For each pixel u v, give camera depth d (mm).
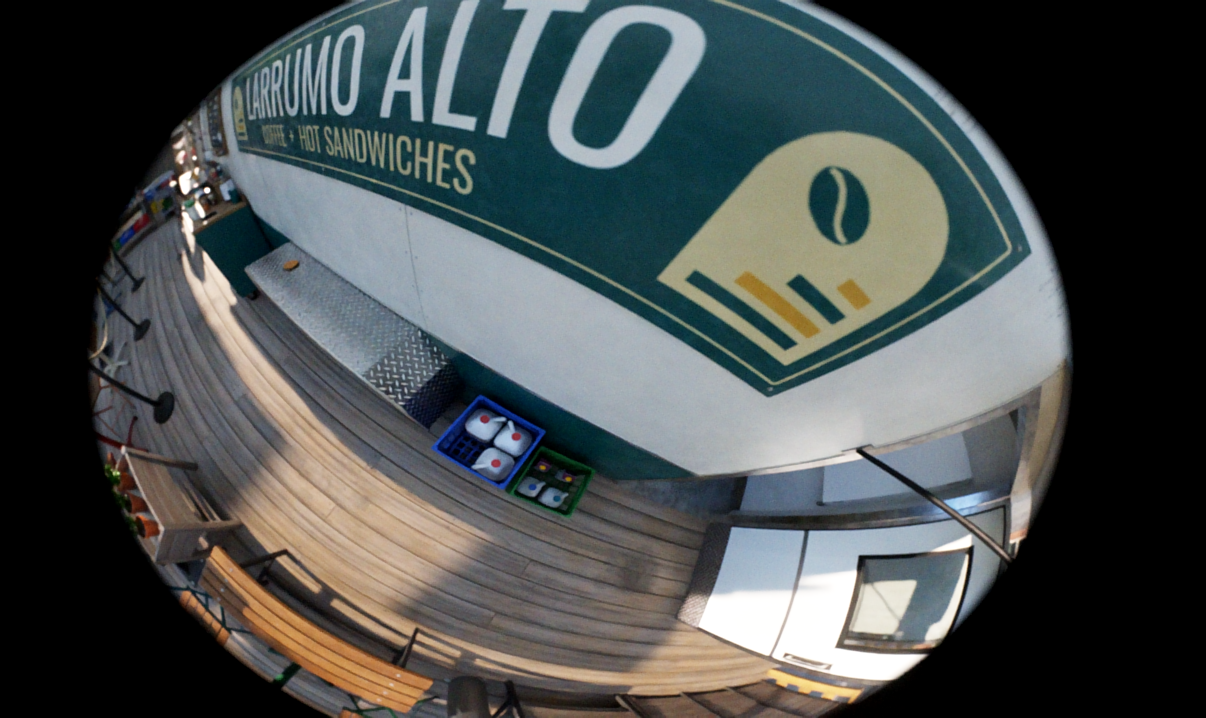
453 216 400
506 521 1252
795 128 128
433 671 547
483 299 588
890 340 234
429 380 949
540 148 251
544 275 452
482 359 871
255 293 1238
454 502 1219
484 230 405
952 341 172
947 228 101
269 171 448
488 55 140
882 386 293
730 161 189
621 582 1205
